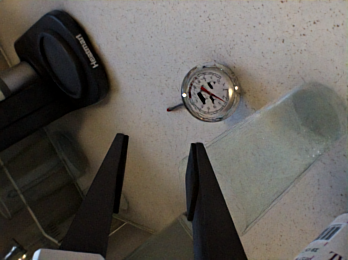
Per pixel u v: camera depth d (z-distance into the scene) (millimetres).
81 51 653
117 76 658
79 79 678
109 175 178
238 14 432
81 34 654
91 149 875
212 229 158
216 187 181
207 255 148
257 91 467
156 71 580
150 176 750
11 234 979
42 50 729
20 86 769
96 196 165
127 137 208
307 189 489
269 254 610
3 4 822
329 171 452
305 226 524
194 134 591
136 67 609
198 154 202
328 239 391
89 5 614
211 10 455
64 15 659
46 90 749
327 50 381
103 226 152
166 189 732
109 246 873
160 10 512
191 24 487
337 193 459
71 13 661
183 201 711
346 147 420
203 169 192
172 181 703
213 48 481
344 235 388
